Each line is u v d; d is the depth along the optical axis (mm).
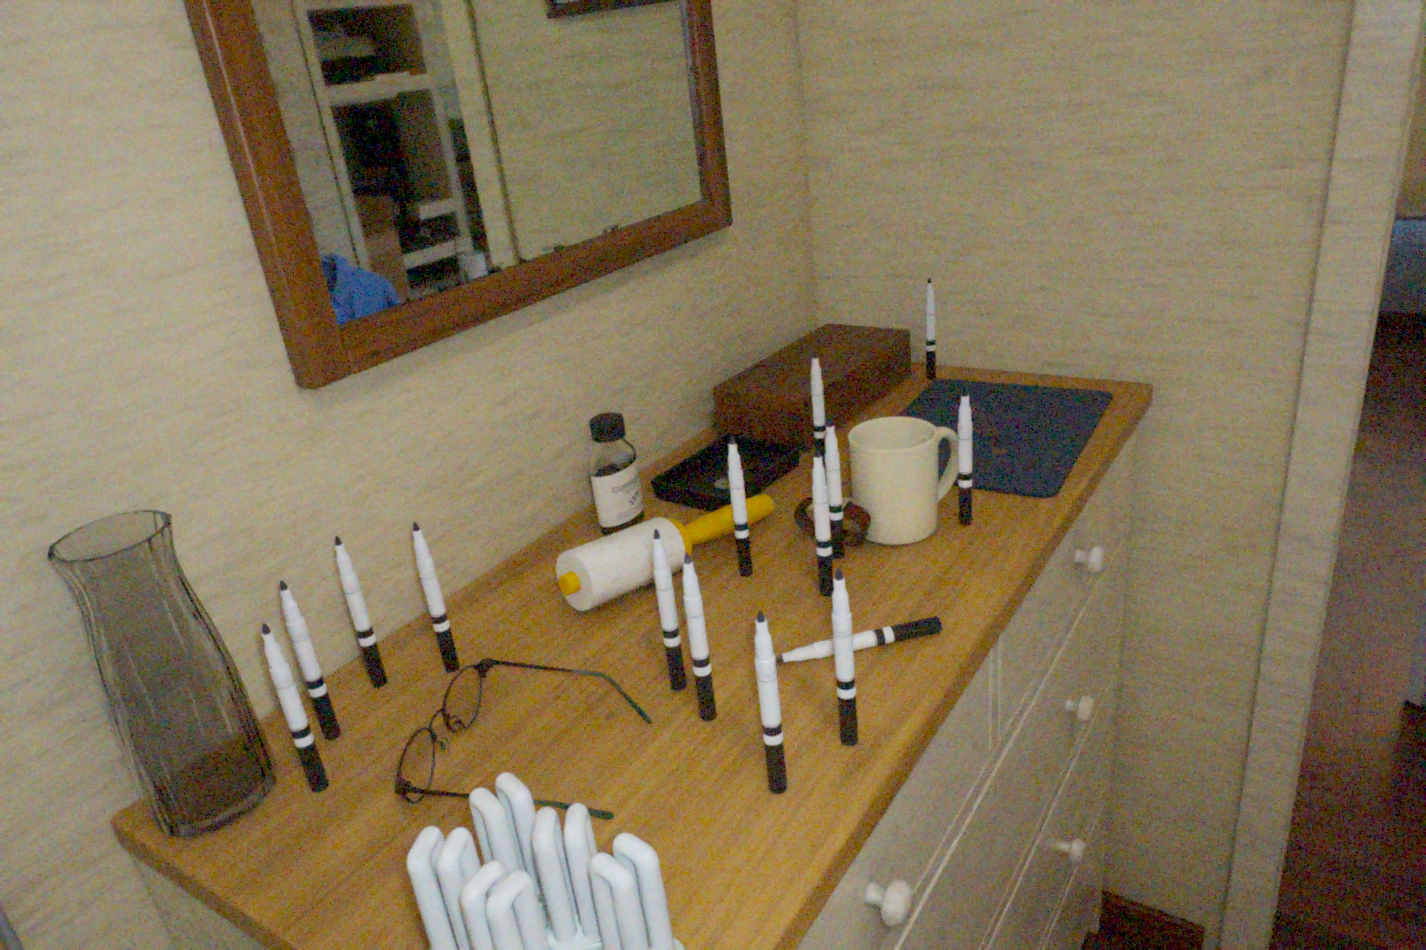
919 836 739
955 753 784
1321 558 1145
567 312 977
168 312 658
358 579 816
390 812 644
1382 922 1500
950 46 1161
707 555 912
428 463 860
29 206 582
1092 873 1414
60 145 591
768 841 585
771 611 813
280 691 634
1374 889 1554
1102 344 1201
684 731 686
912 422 908
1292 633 1199
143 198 634
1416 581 2295
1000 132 1168
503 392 921
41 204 587
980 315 1272
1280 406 1118
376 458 813
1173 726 1354
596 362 1025
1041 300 1221
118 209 623
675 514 997
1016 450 1035
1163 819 1422
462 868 468
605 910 456
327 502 781
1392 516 2569
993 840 922
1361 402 1071
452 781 665
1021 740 955
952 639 750
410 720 732
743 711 699
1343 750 1833
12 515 598
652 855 449
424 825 629
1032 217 1187
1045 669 995
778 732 600
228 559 718
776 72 1227
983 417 1127
